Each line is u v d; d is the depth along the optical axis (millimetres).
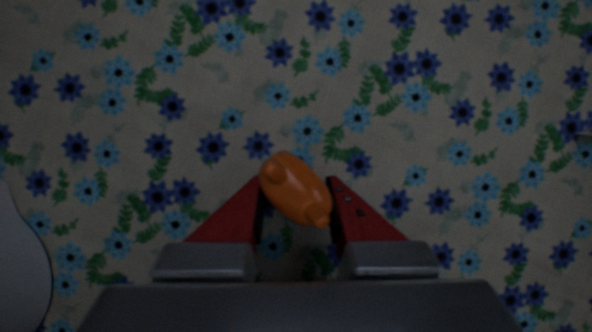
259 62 175
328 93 177
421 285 54
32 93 173
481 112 180
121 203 178
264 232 182
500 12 176
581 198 186
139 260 181
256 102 176
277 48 175
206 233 77
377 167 181
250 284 54
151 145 176
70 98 173
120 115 175
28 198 177
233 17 173
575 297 190
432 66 178
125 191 178
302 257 183
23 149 175
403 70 177
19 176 176
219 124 177
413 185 182
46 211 177
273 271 183
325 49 175
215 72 175
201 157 178
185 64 174
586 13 178
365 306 50
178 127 176
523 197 184
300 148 179
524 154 183
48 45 171
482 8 176
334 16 174
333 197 95
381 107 178
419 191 182
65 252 179
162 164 177
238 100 176
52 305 181
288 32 174
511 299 189
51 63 172
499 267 187
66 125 174
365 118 179
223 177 179
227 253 68
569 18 178
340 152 180
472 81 179
